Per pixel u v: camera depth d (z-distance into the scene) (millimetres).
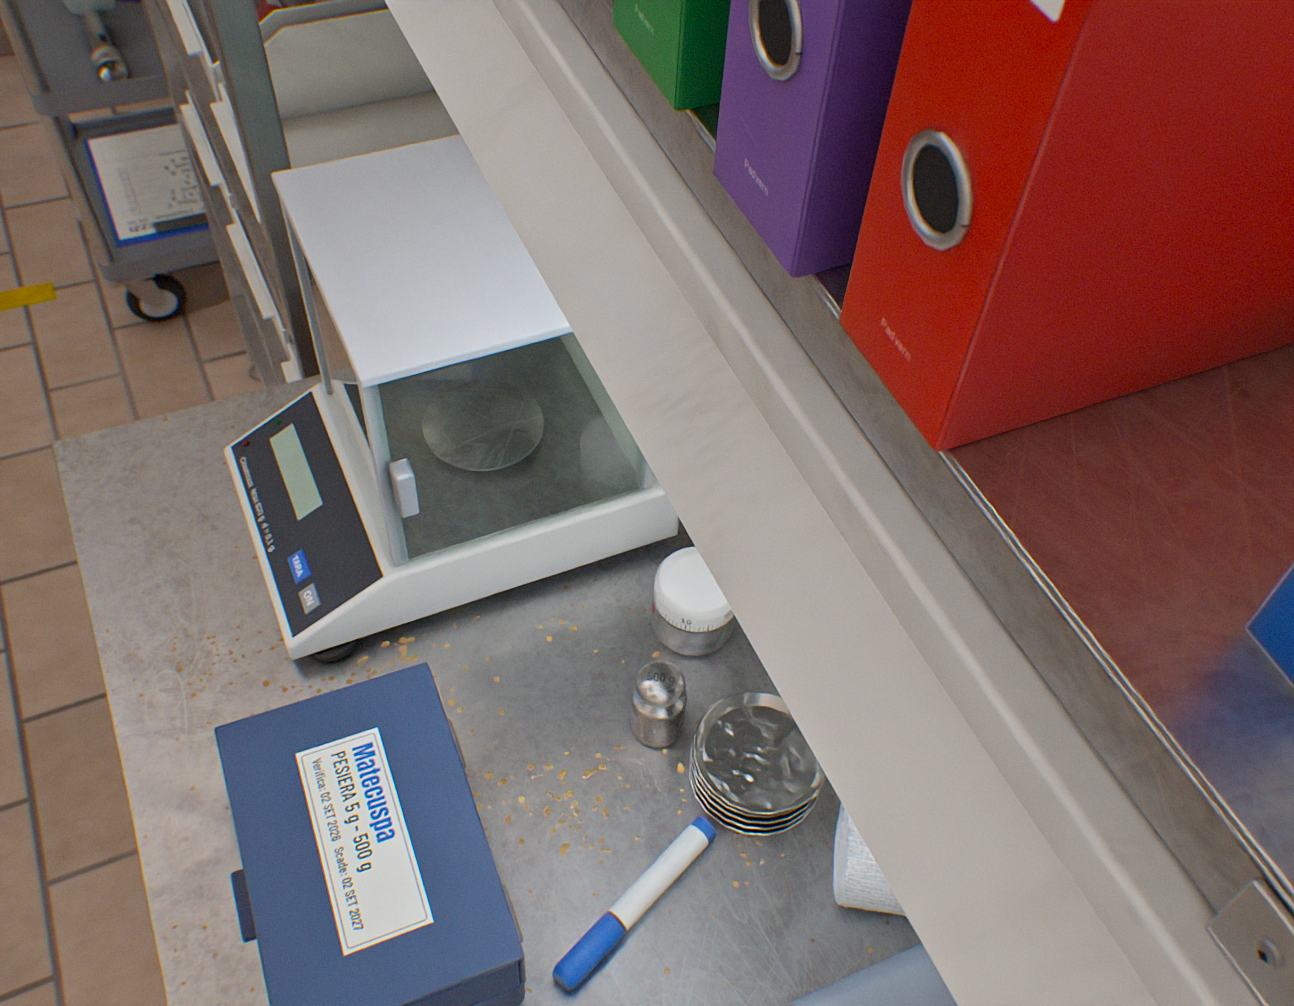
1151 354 354
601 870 845
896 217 333
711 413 441
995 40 277
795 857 856
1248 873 289
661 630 941
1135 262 318
